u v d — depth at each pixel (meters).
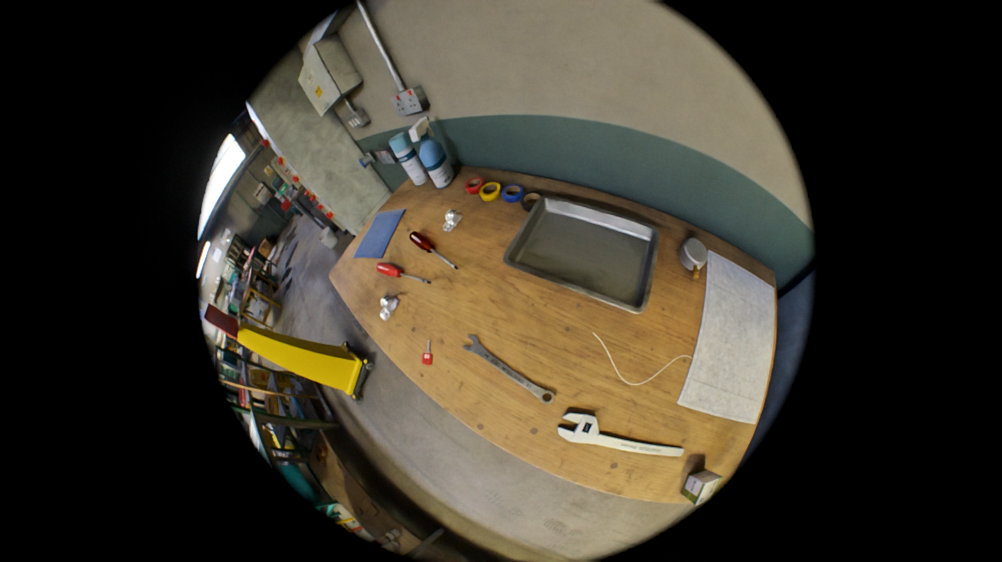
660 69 0.170
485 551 0.402
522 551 0.387
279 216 3.681
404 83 0.436
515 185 0.536
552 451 0.247
